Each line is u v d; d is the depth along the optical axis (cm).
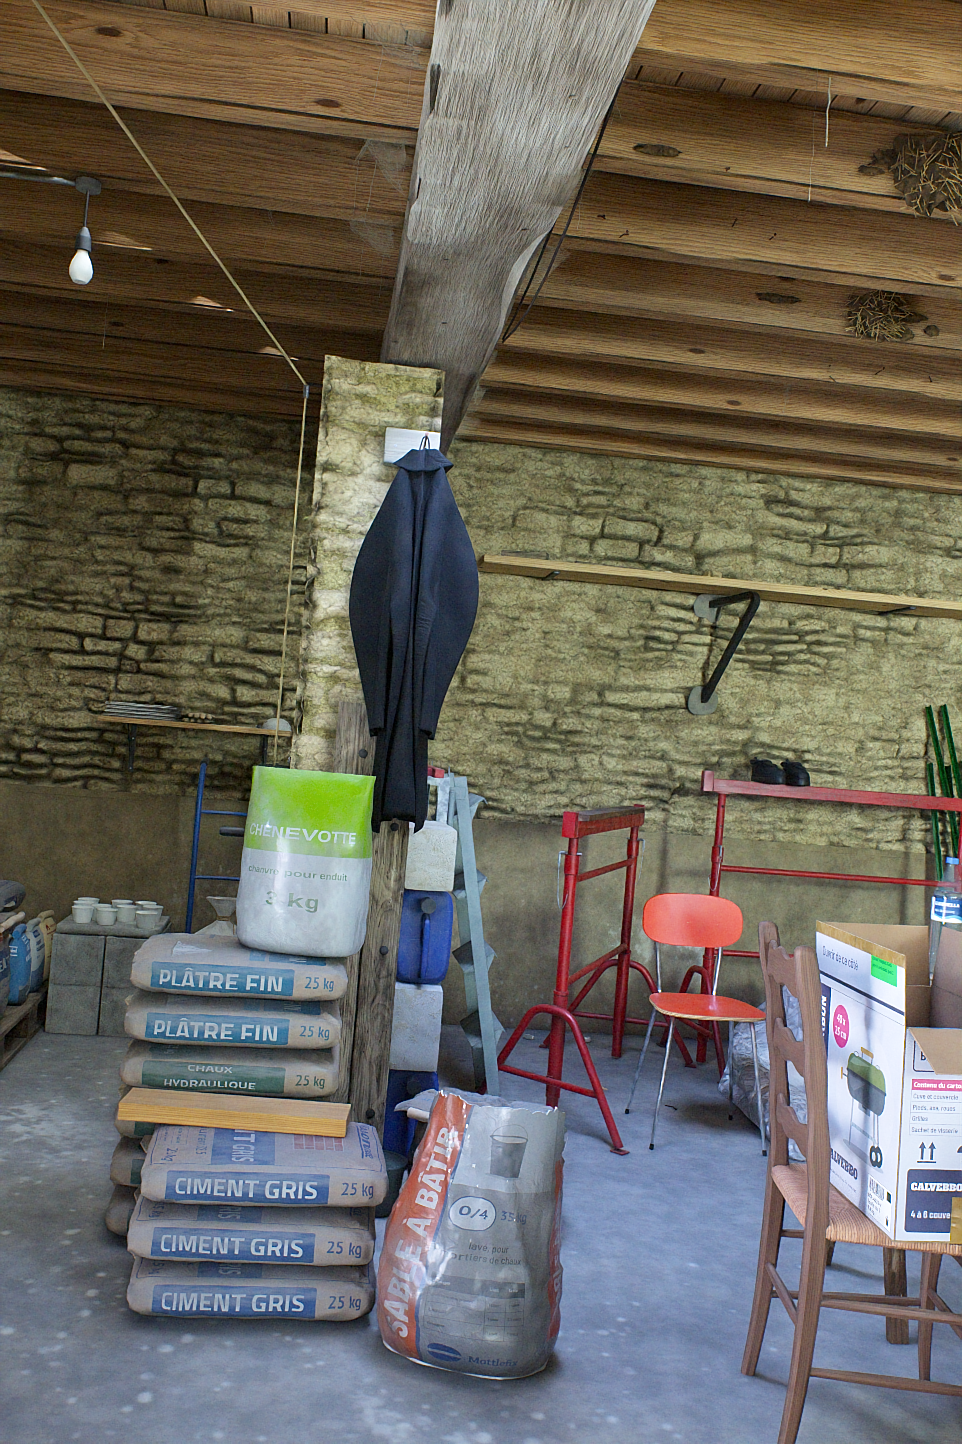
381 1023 362.7
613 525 594.7
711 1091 502.8
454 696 585.5
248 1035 313.2
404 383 372.5
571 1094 481.6
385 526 359.0
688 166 299.9
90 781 564.3
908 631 611.4
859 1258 342.0
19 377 554.1
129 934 515.6
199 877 546.1
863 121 305.5
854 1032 253.7
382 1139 362.9
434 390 373.6
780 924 601.1
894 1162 232.7
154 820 566.0
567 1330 285.5
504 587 586.7
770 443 553.4
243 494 571.8
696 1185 390.3
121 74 284.1
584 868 589.9
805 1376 237.6
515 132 226.8
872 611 610.2
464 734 583.4
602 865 590.9
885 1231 234.7
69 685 564.4
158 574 569.1
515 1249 259.3
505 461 587.1
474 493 586.7
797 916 602.2
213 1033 311.6
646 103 299.1
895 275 357.1
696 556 601.5
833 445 556.7
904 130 306.7
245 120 292.8
